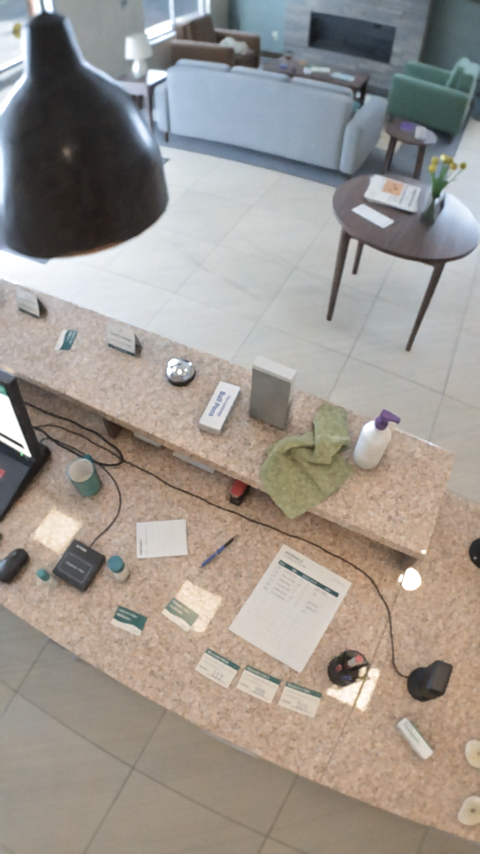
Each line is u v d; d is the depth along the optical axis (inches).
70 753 69.24
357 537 53.83
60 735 70.74
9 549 52.28
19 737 70.00
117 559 47.94
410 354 115.85
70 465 54.18
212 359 57.65
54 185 16.97
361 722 43.14
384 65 206.49
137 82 160.21
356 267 129.14
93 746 70.12
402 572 51.57
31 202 17.35
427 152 177.32
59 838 61.44
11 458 56.46
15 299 63.62
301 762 41.16
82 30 153.42
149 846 61.73
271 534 54.01
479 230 97.18
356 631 48.17
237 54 197.66
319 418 53.10
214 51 187.91
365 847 61.62
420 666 45.99
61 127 15.82
